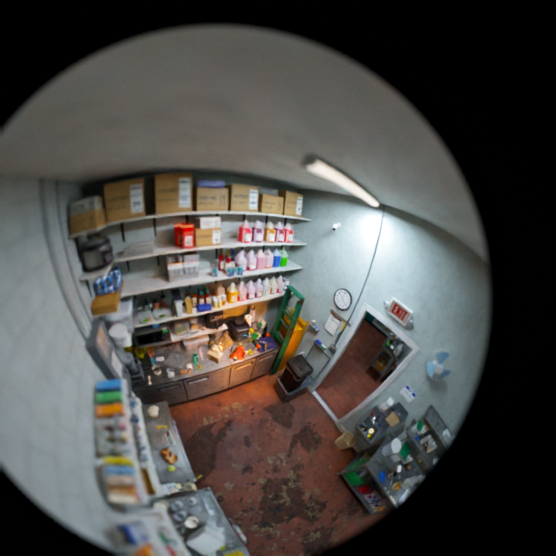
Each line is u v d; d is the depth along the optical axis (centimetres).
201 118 39.7
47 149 23.5
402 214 89.1
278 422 231.7
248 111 32.9
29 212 45.0
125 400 103.4
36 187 44.7
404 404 91.1
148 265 211.5
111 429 78.1
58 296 83.8
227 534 42.7
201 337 278.5
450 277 46.7
